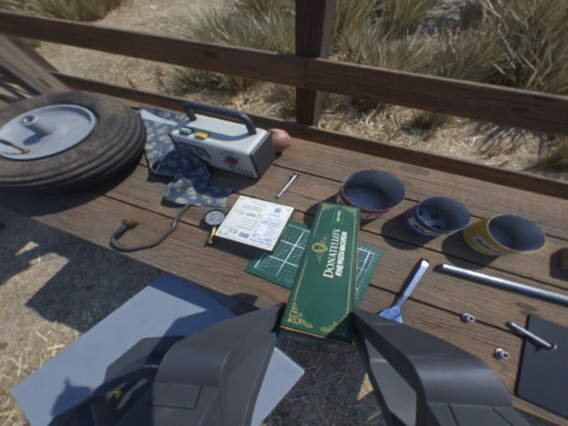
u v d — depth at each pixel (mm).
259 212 414
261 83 2037
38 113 484
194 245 427
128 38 958
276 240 385
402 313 360
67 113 492
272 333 101
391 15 2103
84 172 416
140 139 482
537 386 307
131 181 506
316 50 754
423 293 373
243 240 388
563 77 1442
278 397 377
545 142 1591
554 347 314
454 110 777
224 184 494
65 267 1265
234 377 79
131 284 1207
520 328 336
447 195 462
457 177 483
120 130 443
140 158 539
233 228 401
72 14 2704
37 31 1115
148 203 476
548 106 665
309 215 451
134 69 2217
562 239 414
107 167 436
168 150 503
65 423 244
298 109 1057
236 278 395
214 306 449
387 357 65
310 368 1003
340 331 96
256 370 82
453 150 1583
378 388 74
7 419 952
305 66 805
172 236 438
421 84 728
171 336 424
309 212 453
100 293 1190
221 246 424
